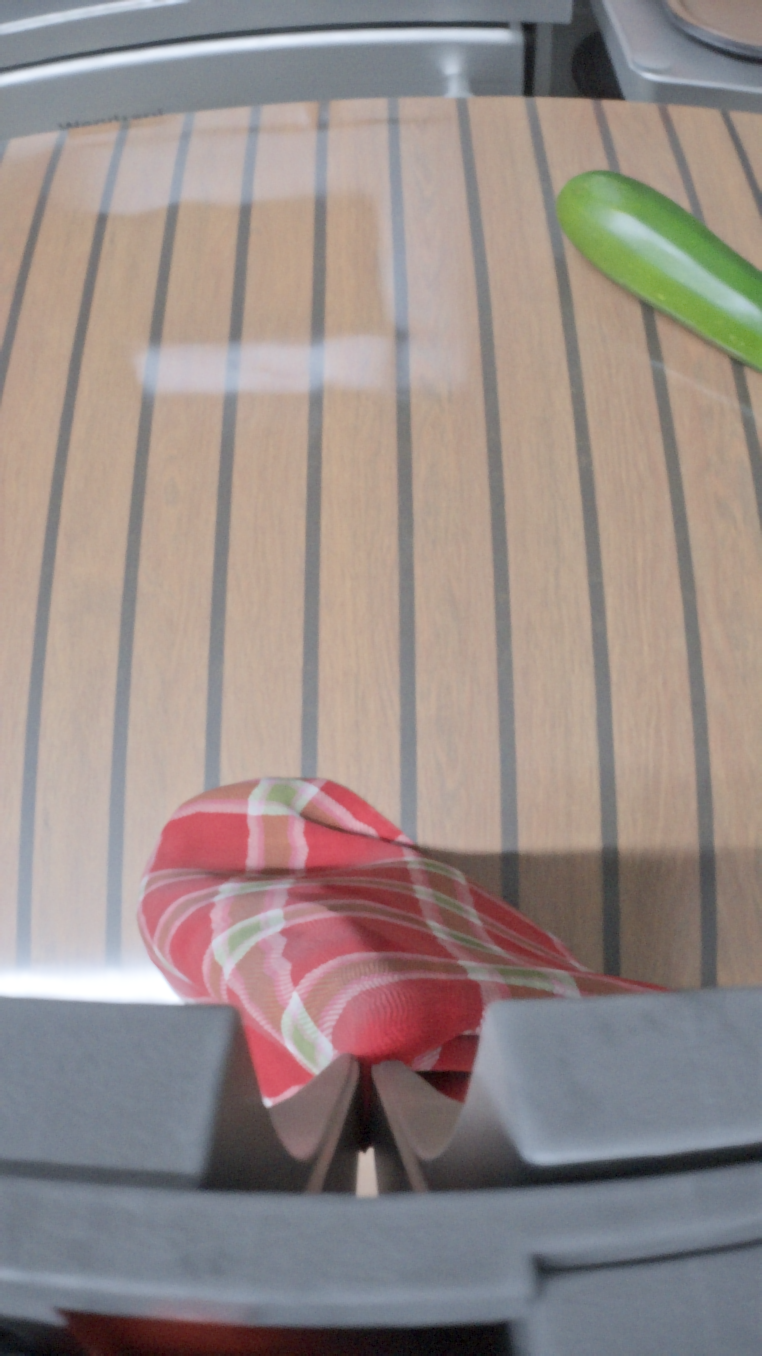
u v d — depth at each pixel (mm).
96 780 391
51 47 527
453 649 394
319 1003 166
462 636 395
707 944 357
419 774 382
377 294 440
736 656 384
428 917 243
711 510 401
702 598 392
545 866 370
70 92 580
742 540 397
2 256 466
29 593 414
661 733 379
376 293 440
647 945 359
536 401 419
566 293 433
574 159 456
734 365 418
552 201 449
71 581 414
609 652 389
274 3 501
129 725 396
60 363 443
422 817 378
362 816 378
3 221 473
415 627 397
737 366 418
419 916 239
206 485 420
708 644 387
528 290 435
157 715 396
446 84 573
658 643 388
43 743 396
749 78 524
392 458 417
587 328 427
